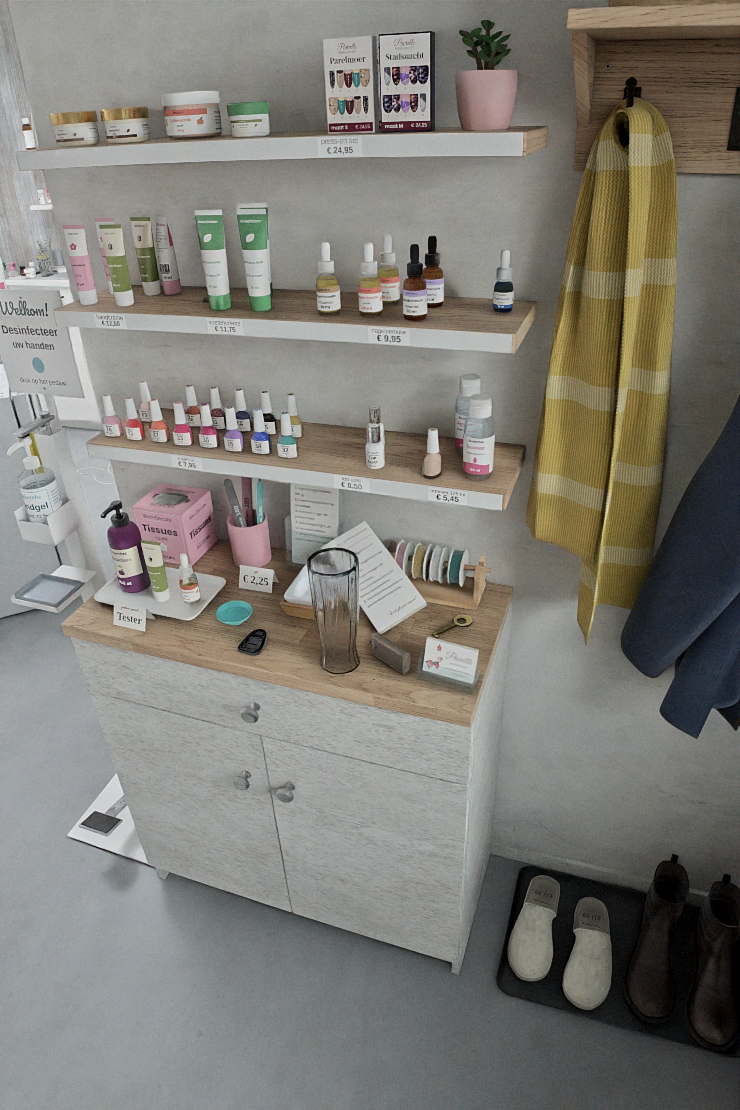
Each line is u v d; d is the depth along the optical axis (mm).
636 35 833
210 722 1368
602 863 1743
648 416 1122
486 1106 1359
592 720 1522
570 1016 1496
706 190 972
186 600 1373
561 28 930
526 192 1051
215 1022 1513
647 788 1569
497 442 1268
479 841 1529
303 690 1212
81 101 1197
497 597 1369
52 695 2403
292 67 1065
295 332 1080
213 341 1356
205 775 1464
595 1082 1385
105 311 1177
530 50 955
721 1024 1410
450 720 1134
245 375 1371
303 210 1173
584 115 946
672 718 1238
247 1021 1514
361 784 1309
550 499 1196
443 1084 1397
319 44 1036
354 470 1194
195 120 1023
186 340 1375
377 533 1458
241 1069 1432
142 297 1251
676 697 1223
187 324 1134
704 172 947
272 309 1136
